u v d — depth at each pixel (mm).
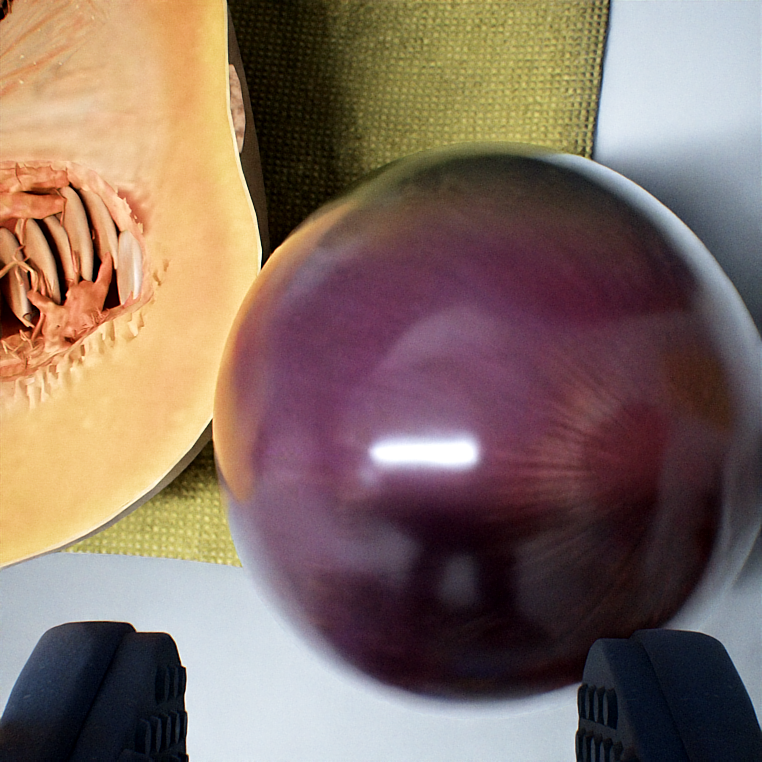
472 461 152
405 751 233
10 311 216
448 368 153
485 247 159
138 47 210
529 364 152
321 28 267
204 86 207
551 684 167
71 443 194
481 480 152
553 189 166
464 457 152
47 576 245
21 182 207
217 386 179
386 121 261
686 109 260
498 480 152
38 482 193
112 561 245
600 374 154
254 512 167
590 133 258
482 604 156
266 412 164
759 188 255
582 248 160
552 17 265
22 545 191
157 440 194
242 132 205
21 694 99
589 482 153
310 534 161
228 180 203
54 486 193
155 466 193
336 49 266
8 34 212
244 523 170
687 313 162
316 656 174
